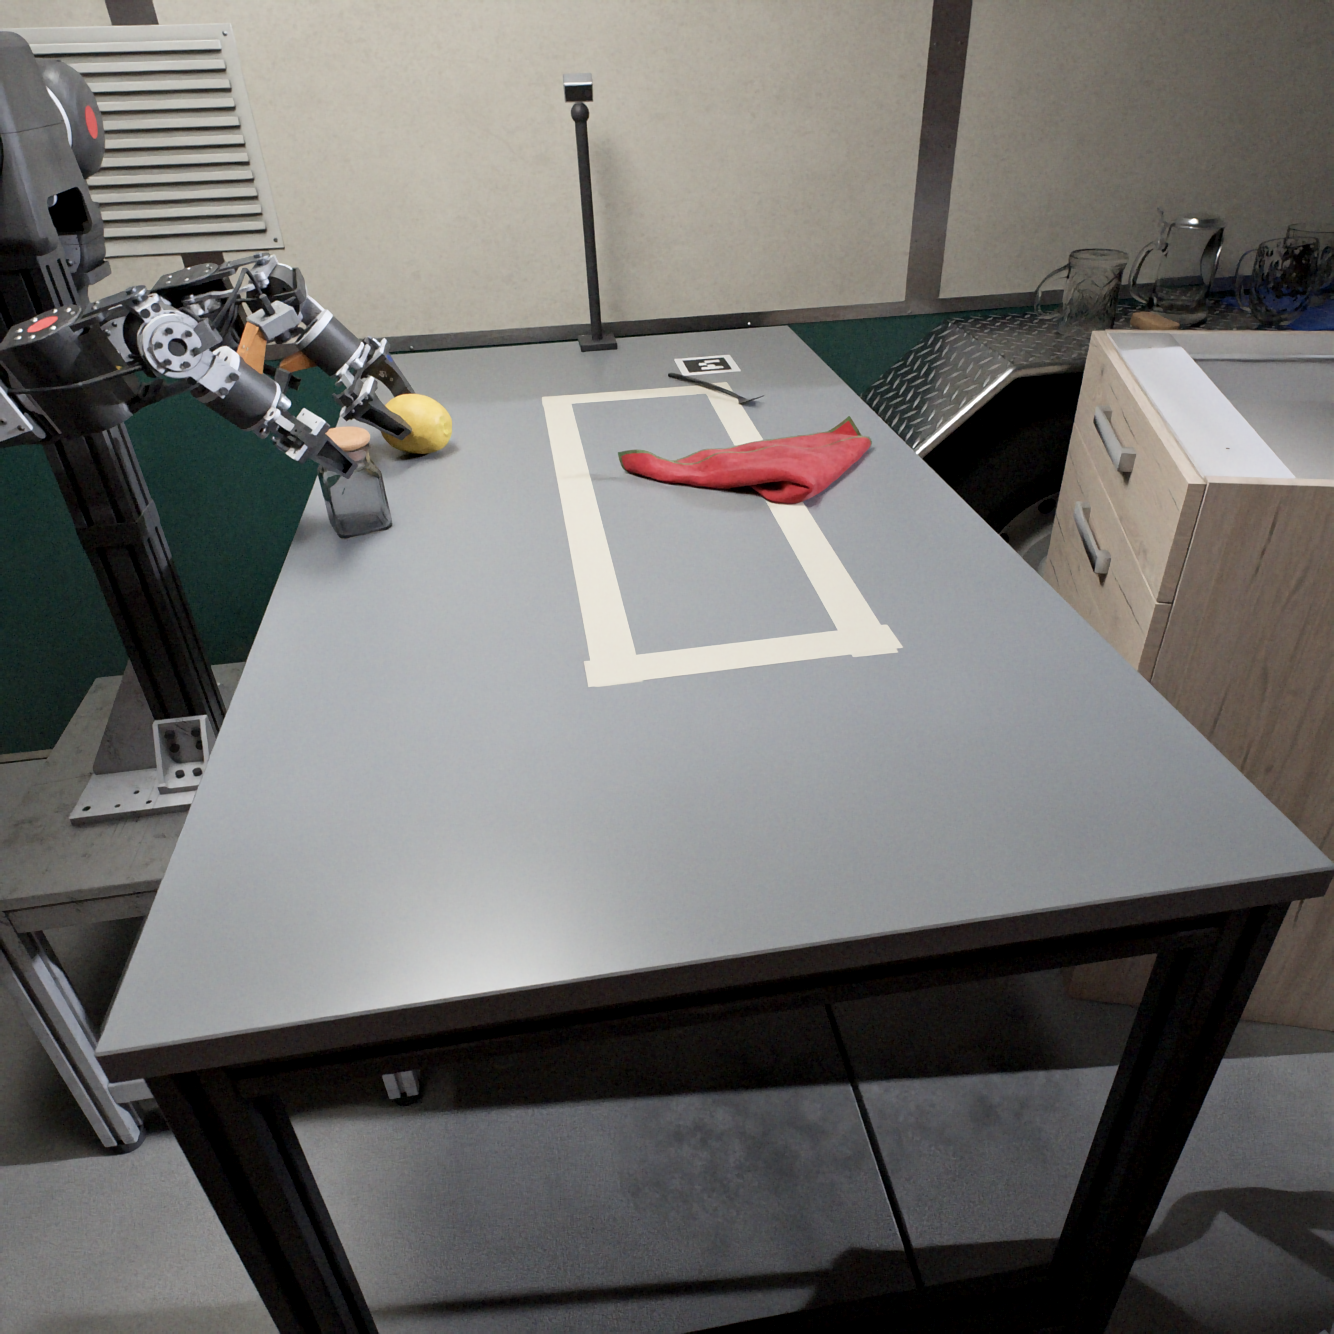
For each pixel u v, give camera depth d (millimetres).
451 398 1425
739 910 588
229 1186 616
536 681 801
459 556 997
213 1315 1146
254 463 1779
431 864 629
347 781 702
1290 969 1362
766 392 1403
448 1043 581
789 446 1177
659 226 1663
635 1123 1324
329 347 1132
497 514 1080
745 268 1720
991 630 845
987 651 817
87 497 1031
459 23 1472
